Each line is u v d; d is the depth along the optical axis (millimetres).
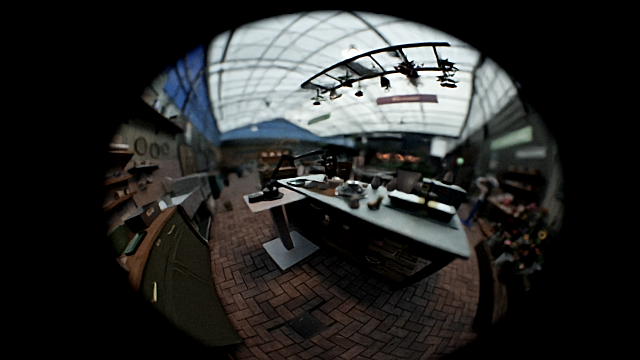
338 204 726
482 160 1851
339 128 10542
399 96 1199
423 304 364
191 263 316
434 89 1803
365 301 549
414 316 262
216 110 2347
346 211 648
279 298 528
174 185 721
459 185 4156
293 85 3003
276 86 2644
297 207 1333
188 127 861
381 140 16090
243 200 2480
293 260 1009
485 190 1097
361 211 640
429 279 642
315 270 916
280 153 2590
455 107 2185
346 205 715
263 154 2285
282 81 2318
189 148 1227
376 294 613
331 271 915
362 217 578
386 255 916
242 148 8277
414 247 442
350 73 2336
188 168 1287
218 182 2730
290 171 2620
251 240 1217
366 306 492
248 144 8580
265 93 3016
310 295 614
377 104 1591
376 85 3197
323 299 585
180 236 370
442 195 564
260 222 1660
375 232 597
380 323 283
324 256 1120
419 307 346
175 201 518
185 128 725
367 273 879
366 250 1003
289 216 1657
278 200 777
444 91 1556
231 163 8107
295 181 1281
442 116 3579
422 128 6019
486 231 896
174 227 337
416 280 444
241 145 8051
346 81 493
